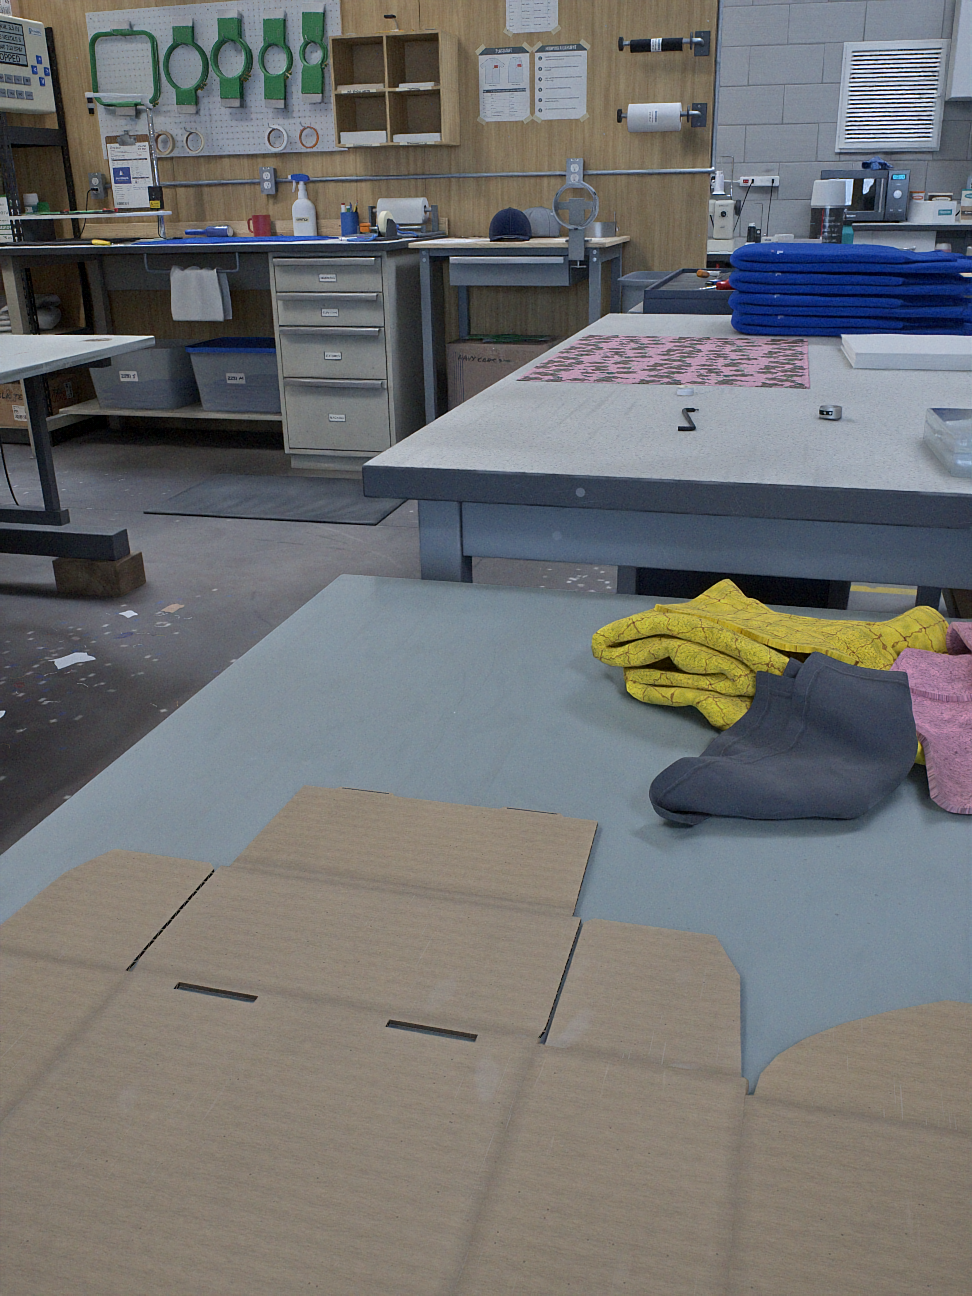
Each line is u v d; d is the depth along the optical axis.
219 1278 0.329
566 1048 0.418
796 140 6.302
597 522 0.979
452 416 1.180
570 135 4.617
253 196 5.058
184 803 0.597
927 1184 0.356
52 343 2.792
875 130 6.165
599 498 0.934
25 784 2.227
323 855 0.543
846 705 0.619
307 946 0.477
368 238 4.305
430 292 4.436
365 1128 0.383
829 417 1.128
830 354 1.574
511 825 0.566
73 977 0.460
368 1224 0.347
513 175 4.717
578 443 1.044
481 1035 0.425
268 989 0.452
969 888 0.512
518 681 0.738
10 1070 0.410
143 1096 0.398
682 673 0.686
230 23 4.714
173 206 5.173
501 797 0.598
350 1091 0.399
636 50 4.330
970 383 1.331
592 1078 0.403
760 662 0.659
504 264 4.322
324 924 0.491
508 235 4.331
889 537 0.919
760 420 1.134
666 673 0.688
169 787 0.614
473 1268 0.332
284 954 0.472
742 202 6.497
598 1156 0.370
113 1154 0.373
